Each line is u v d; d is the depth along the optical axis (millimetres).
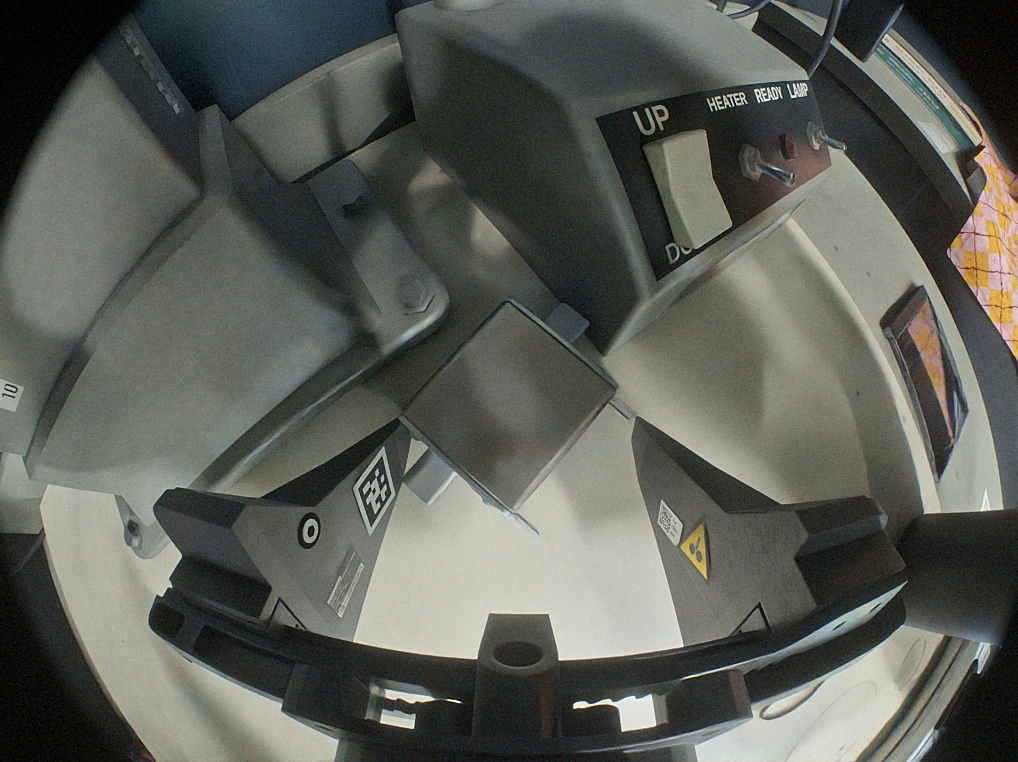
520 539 128
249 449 119
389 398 137
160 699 91
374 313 129
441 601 122
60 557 101
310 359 122
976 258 143
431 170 162
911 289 204
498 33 75
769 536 56
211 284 73
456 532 128
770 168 83
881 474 134
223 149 64
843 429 139
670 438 107
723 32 87
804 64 219
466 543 127
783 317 150
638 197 80
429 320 132
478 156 118
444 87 100
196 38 64
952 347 195
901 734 72
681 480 90
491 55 72
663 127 75
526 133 85
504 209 131
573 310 129
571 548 127
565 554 127
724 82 77
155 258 55
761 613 53
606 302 111
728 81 77
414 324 131
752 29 236
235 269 76
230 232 67
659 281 93
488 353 111
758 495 75
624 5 86
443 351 142
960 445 173
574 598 123
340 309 119
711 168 85
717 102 77
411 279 128
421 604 121
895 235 218
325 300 114
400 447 116
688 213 79
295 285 98
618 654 118
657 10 87
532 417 108
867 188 230
